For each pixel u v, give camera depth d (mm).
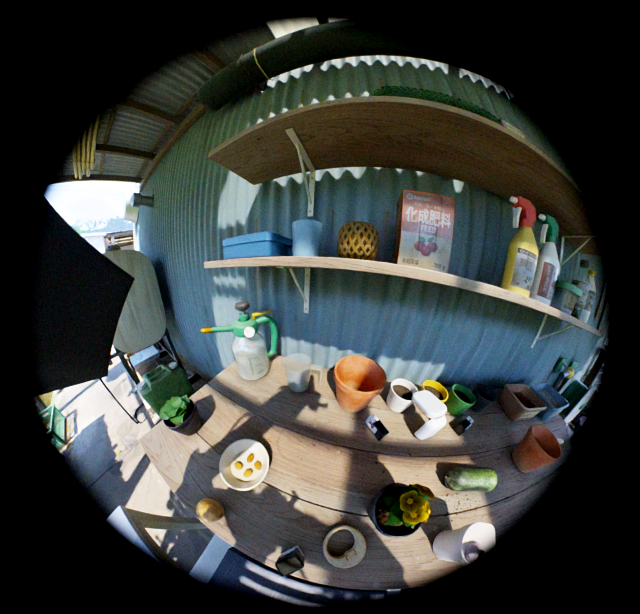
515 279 138
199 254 591
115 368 790
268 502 122
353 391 277
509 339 255
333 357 510
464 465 127
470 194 192
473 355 323
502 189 118
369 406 352
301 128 152
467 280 138
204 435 216
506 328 252
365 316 433
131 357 848
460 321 318
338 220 358
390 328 403
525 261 112
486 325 283
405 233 205
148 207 678
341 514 108
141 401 657
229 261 259
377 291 384
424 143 130
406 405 294
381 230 329
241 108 246
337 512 112
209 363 931
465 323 323
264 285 510
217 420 265
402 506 67
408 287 361
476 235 231
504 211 162
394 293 373
